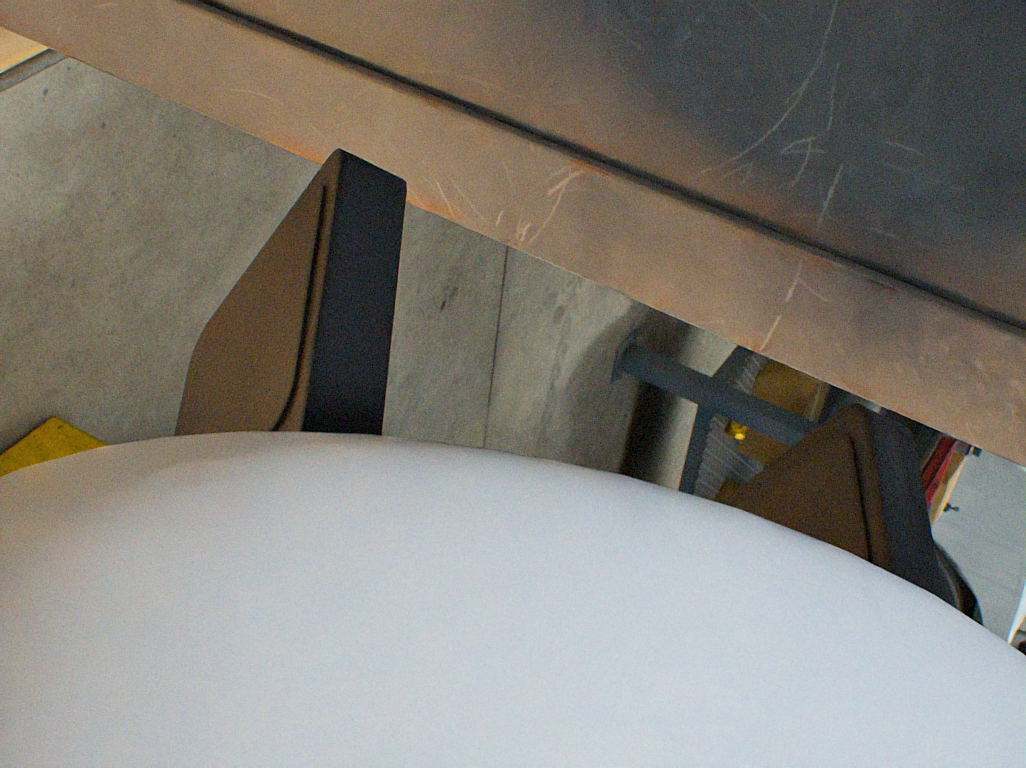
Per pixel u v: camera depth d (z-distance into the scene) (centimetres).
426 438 324.2
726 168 12.7
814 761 5.4
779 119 12.2
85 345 206.1
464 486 5.8
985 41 11.0
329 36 14.2
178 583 5.3
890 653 6.0
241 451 5.9
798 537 6.4
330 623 5.2
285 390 7.4
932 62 11.3
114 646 5.1
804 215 12.5
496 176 13.8
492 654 5.2
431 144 14.0
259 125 15.1
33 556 5.5
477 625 5.3
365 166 8.3
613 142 13.1
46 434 202.6
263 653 5.1
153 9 15.0
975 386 12.4
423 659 5.1
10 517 5.8
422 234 282.3
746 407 407.1
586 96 13.0
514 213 13.9
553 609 5.4
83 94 185.1
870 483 9.4
